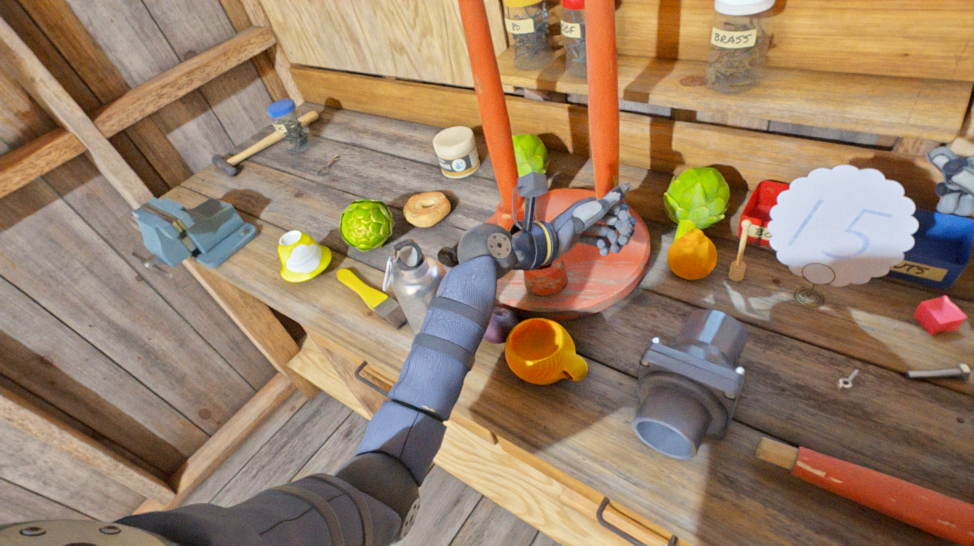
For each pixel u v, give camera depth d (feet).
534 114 3.494
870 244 2.022
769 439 1.875
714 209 2.610
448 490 5.079
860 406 1.990
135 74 4.214
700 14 2.471
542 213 3.000
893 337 2.156
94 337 4.607
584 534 3.887
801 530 1.745
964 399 1.933
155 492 5.263
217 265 3.469
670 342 2.362
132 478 5.016
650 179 3.194
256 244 3.569
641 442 2.068
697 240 2.437
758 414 2.050
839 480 1.720
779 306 2.374
